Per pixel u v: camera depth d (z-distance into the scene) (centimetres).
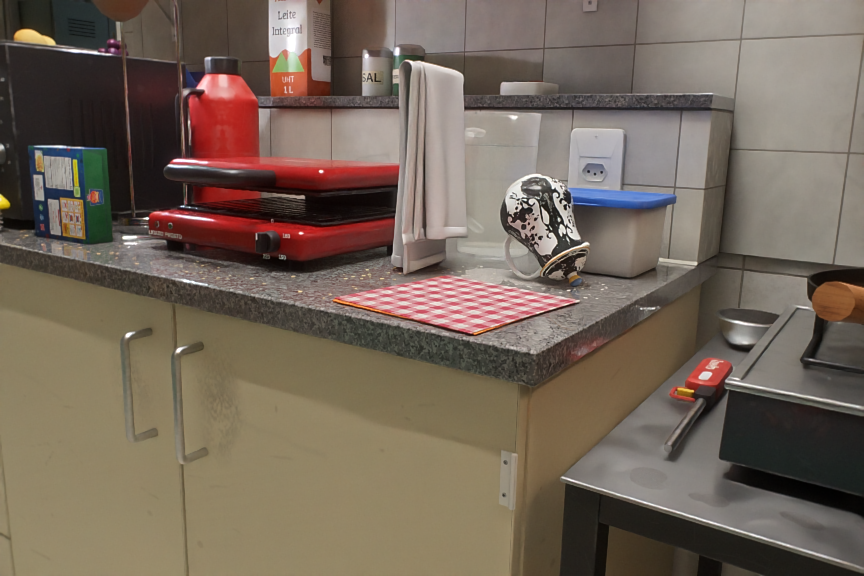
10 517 115.0
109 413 94.0
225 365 79.4
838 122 95.2
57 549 107.8
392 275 83.3
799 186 98.9
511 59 119.6
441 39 126.4
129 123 115.6
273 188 88.7
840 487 52.4
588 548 57.5
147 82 123.8
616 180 98.3
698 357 88.8
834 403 52.6
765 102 99.6
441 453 64.6
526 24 117.2
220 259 90.6
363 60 125.0
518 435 60.0
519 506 61.9
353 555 72.9
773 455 54.9
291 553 78.2
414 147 79.0
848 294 42.2
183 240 93.3
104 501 98.2
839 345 68.4
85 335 94.3
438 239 88.4
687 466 59.2
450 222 84.5
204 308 76.6
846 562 46.2
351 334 65.5
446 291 74.3
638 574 98.0
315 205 101.9
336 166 87.9
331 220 87.8
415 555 68.3
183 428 80.3
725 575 113.8
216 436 82.3
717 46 101.9
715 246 102.6
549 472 66.0
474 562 64.5
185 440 85.7
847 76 93.8
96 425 96.3
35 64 108.0
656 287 80.7
